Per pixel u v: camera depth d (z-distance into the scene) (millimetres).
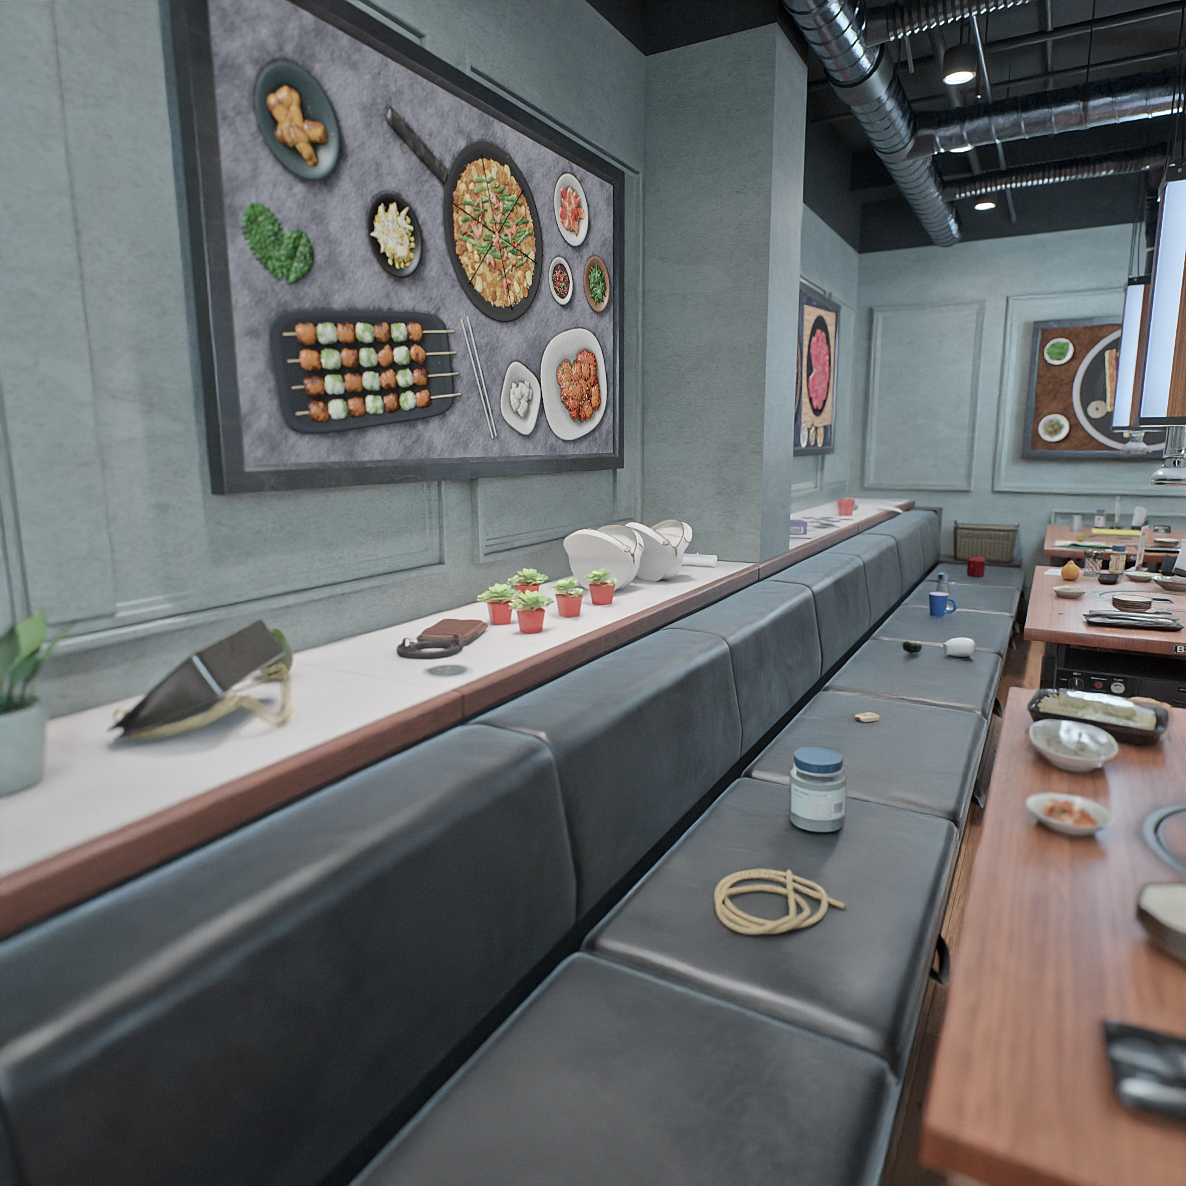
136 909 878
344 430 1745
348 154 1693
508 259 2201
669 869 1659
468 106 2008
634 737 1628
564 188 2411
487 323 2144
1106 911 1023
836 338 5370
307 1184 907
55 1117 689
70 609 1336
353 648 1795
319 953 935
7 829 960
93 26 1308
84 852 902
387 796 1153
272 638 1415
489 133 2087
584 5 2550
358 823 1074
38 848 914
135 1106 745
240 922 871
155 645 1486
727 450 3000
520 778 1294
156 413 1452
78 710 1376
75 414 1317
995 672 3095
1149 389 2809
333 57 1639
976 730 2459
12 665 1021
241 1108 833
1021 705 1816
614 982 1312
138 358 1415
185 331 1487
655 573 2619
